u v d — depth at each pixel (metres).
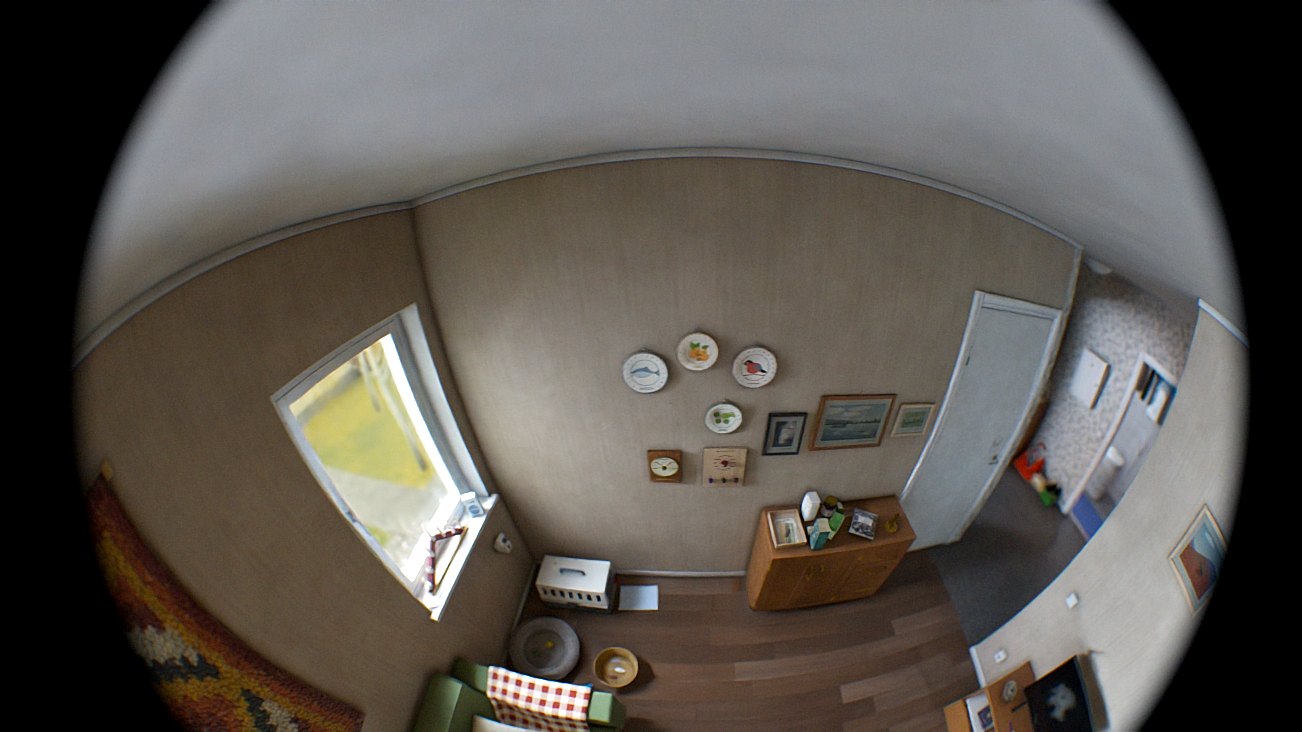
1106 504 1.484
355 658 0.633
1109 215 0.235
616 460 1.725
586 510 1.954
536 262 1.245
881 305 1.223
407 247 1.142
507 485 1.909
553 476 1.826
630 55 0.285
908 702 1.118
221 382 0.372
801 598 1.795
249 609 0.305
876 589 1.777
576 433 1.655
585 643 1.819
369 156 0.387
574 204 1.128
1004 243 0.972
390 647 0.826
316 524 0.673
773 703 1.379
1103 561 0.464
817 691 1.387
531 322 1.375
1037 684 0.466
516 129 0.543
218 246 0.276
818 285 1.215
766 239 1.149
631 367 1.444
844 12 0.145
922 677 1.229
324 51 0.082
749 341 1.357
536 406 1.591
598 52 0.268
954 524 1.961
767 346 1.362
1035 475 2.238
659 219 1.144
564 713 1.017
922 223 1.025
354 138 0.282
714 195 1.086
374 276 0.979
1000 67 0.110
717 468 1.688
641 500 1.868
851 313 1.256
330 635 0.573
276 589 0.435
